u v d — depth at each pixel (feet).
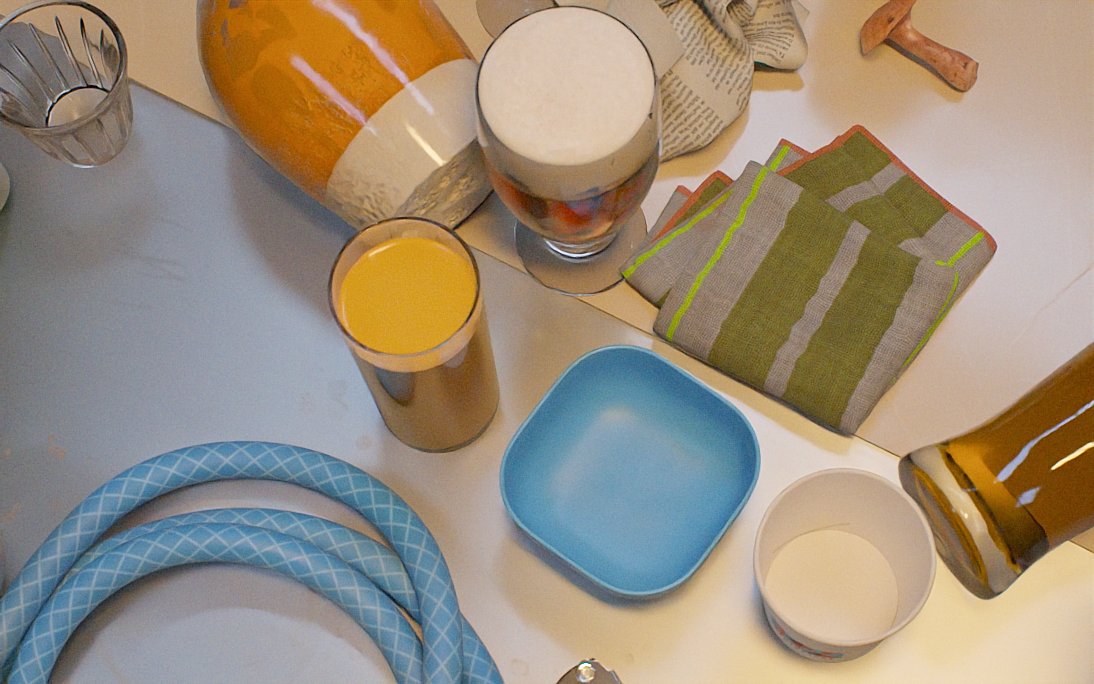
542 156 2.705
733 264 3.136
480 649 2.954
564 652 3.013
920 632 3.001
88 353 3.204
